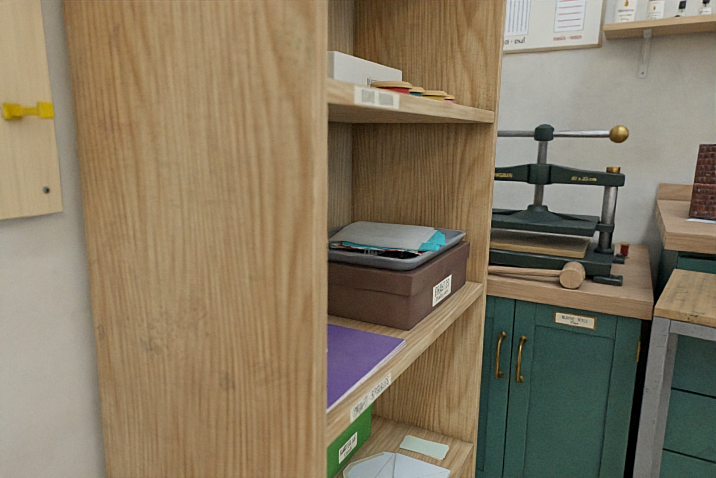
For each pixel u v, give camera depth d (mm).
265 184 440
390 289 731
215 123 455
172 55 465
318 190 423
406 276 716
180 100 469
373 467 961
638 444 910
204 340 508
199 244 489
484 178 947
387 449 1024
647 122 1712
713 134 1635
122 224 537
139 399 573
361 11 1006
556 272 1268
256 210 449
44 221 548
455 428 1063
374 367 603
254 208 450
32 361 553
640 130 1725
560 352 1289
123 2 482
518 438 1373
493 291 1316
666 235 1115
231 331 489
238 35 427
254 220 452
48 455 581
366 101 484
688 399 1176
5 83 478
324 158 426
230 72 437
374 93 497
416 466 961
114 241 548
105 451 621
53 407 579
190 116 467
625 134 1321
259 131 433
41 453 573
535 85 1854
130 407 583
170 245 508
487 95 919
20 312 536
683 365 1169
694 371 1161
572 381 1287
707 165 1253
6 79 478
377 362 615
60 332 576
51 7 532
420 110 607
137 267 537
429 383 1074
